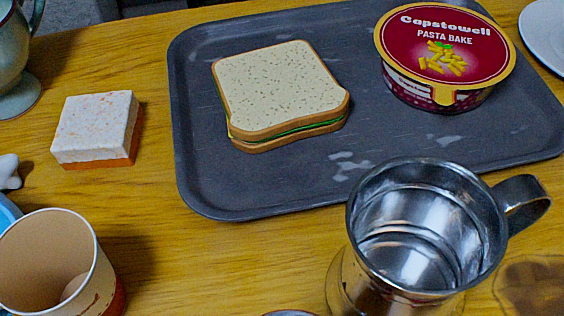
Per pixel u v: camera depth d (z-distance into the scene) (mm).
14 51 431
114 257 385
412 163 284
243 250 383
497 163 392
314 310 350
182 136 434
